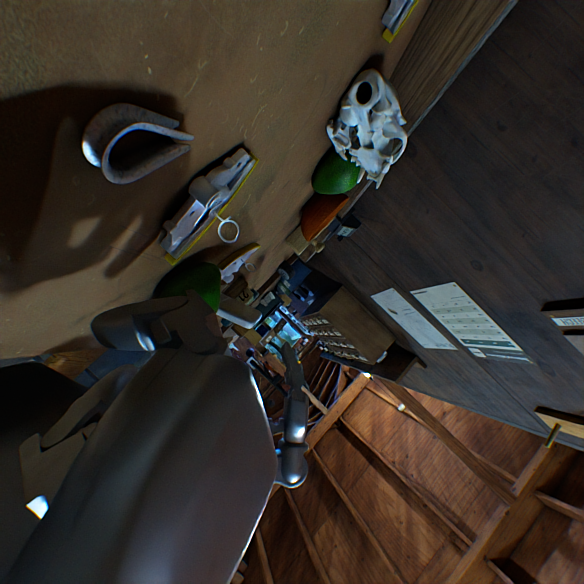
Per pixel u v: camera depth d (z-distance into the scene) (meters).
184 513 0.084
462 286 0.750
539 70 0.347
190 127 0.164
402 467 3.639
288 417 0.525
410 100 0.402
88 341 0.274
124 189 0.160
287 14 0.157
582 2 0.288
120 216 0.174
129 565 0.072
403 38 0.325
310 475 4.588
